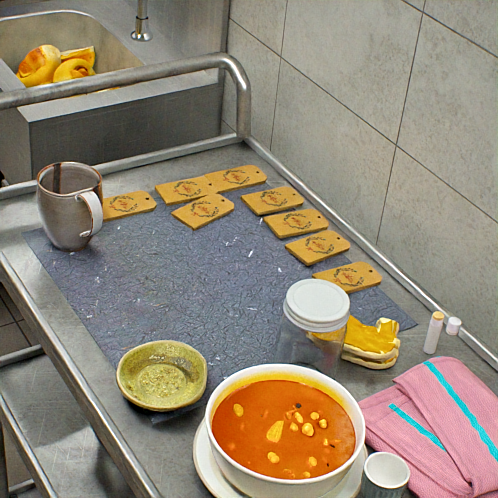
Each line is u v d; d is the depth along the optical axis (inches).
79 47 78.27
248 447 40.71
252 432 41.39
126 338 48.51
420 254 55.56
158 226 56.26
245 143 64.55
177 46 73.31
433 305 51.74
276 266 54.13
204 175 60.58
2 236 54.45
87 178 53.62
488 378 48.33
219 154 63.19
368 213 58.88
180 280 52.49
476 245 51.29
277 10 61.67
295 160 64.41
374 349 47.54
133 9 78.22
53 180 53.47
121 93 67.05
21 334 97.70
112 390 45.68
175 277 52.66
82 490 57.05
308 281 44.92
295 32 60.58
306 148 62.90
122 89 67.52
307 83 60.89
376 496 39.50
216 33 67.77
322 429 41.80
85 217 51.73
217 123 71.50
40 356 65.64
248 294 51.99
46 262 52.82
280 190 59.89
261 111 66.52
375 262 55.22
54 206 51.10
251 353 48.35
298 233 56.48
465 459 42.87
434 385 46.03
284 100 63.68
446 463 42.78
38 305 50.05
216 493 40.18
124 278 52.25
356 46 55.69
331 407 42.92
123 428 43.85
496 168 48.55
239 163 62.51
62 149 65.59
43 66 74.20
